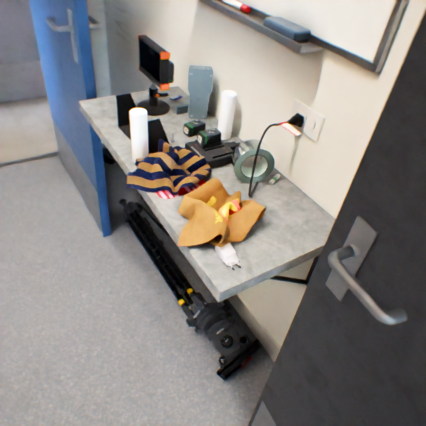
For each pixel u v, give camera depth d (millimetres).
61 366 1471
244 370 1528
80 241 1964
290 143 1123
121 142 1233
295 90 1045
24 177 2311
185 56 1495
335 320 742
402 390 623
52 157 2492
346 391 761
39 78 2986
